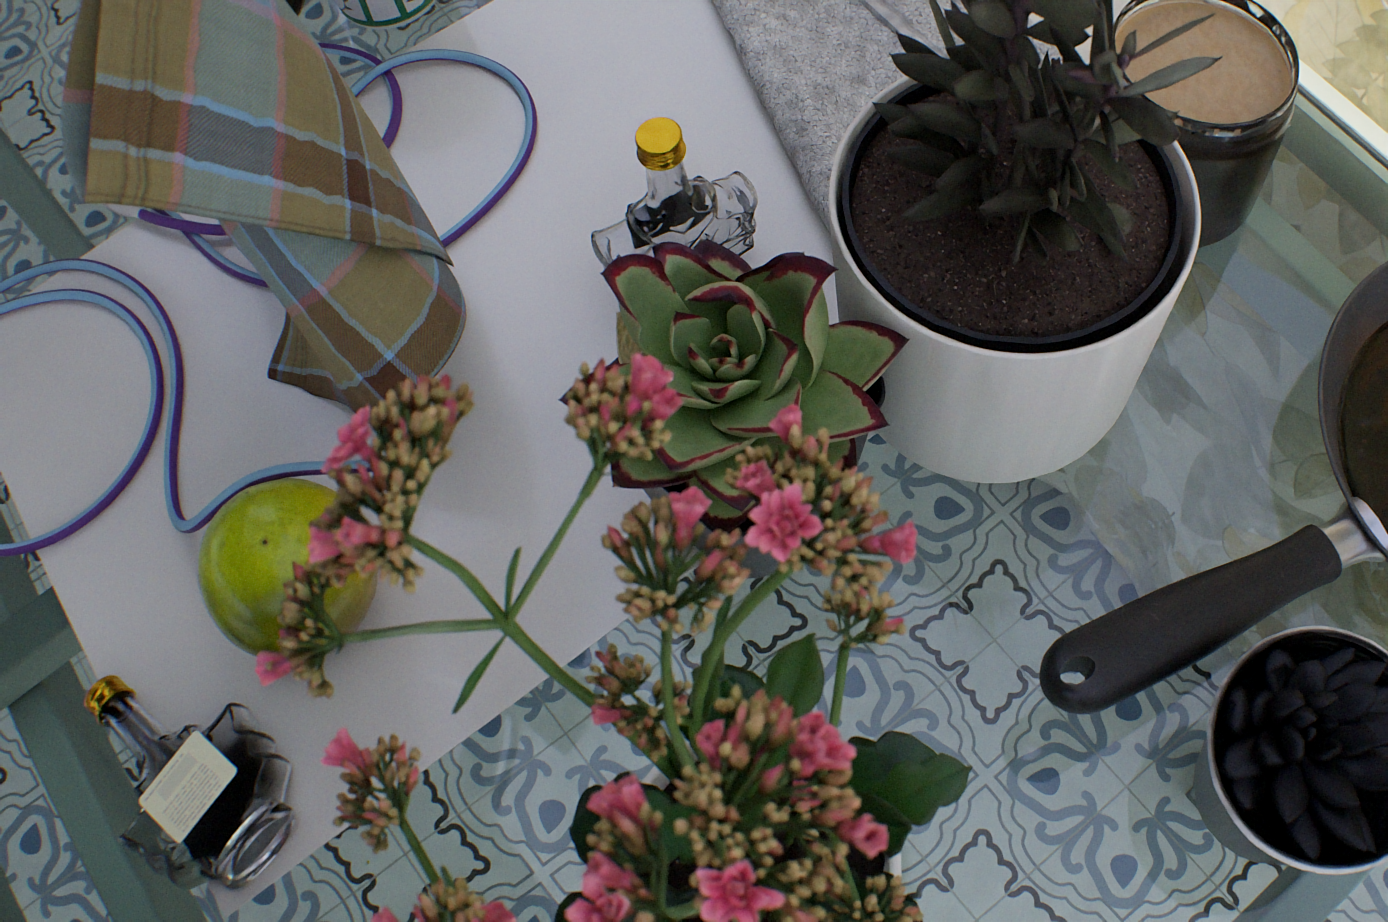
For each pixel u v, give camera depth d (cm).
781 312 46.7
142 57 34.9
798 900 24.4
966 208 48.6
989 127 50.3
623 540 29.1
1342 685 45.2
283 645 30.5
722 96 65.7
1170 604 47.9
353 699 51.1
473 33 67.2
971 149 46.9
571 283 60.3
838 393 45.4
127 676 50.8
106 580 52.7
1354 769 43.8
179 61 36.1
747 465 29.2
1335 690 45.2
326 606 47.5
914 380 48.9
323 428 56.5
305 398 57.1
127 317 58.0
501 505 55.2
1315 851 43.0
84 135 35.1
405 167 63.1
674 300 46.1
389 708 51.0
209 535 47.1
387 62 64.7
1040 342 45.7
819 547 28.2
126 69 34.4
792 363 44.1
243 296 59.4
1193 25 35.6
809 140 62.1
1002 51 39.9
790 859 42.3
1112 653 46.1
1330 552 51.3
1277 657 46.2
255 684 51.1
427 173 62.9
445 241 60.6
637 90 65.7
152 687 50.7
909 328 45.6
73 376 57.1
